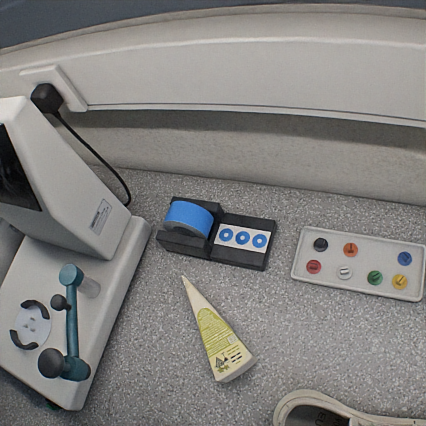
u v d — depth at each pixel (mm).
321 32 284
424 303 445
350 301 478
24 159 381
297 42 291
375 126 412
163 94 410
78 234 478
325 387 430
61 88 439
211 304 515
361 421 330
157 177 685
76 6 115
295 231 554
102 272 552
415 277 462
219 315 479
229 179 640
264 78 342
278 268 532
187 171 661
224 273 551
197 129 538
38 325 532
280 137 494
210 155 590
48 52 420
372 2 84
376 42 263
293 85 338
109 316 530
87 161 756
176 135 568
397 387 403
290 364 458
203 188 642
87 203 484
